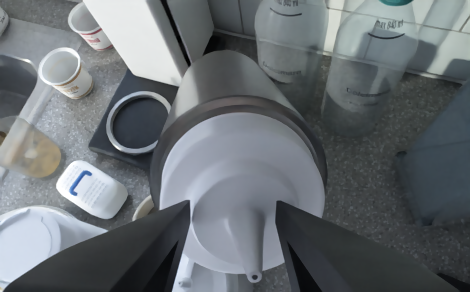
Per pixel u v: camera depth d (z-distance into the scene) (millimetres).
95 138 579
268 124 156
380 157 538
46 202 579
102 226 553
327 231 105
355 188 526
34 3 739
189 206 141
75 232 340
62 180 521
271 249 151
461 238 485
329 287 85
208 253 150
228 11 601
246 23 614
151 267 97
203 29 561
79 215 564
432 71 567
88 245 92
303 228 108
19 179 599
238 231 133
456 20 466
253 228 133
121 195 533
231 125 151
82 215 563
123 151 556
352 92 438
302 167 152
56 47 687
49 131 625
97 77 653
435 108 554
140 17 443
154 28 455
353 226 508
